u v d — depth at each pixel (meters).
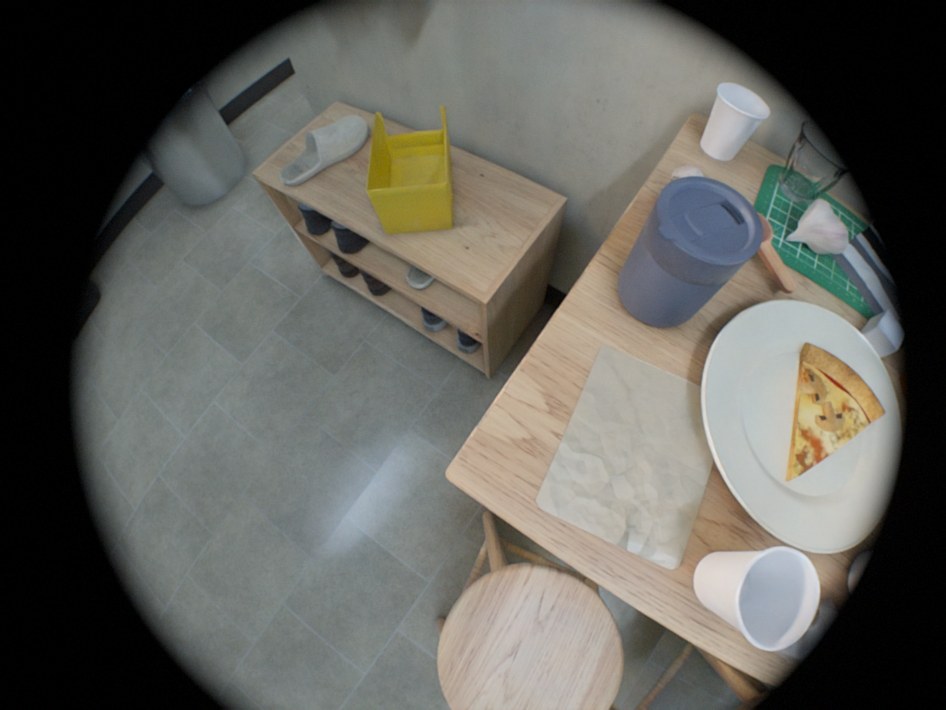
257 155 1.494
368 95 0.855
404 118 0.863
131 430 1.107
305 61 0.849
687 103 0.487
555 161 0.730
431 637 0.916
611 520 0.311
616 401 0.344
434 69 0.688
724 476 0.297
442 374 1.144
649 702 0.716
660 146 0.573
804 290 0.380
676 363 0.356
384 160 0.761
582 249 0.908
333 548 0.990
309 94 0.971
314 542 0.996
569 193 0.782
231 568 0.972
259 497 1.036
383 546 0.991
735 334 0.341
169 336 1.216
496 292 0.715
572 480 0.322
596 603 0.543
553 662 0.520
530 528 0.312
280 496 1.037
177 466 1.067
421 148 0.798
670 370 0.354
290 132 1.533
